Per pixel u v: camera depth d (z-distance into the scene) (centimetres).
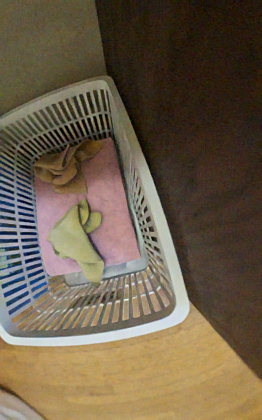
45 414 26.9
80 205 32.1
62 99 25.6
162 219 17.8
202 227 10.8
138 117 19.9
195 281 15.0
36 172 32.7
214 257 9.8
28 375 31.9
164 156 14.9
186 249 15.9
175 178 13.8
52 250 30.8
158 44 7.3
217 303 10.3
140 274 35.8
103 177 33.7
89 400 29.8
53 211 32.5
